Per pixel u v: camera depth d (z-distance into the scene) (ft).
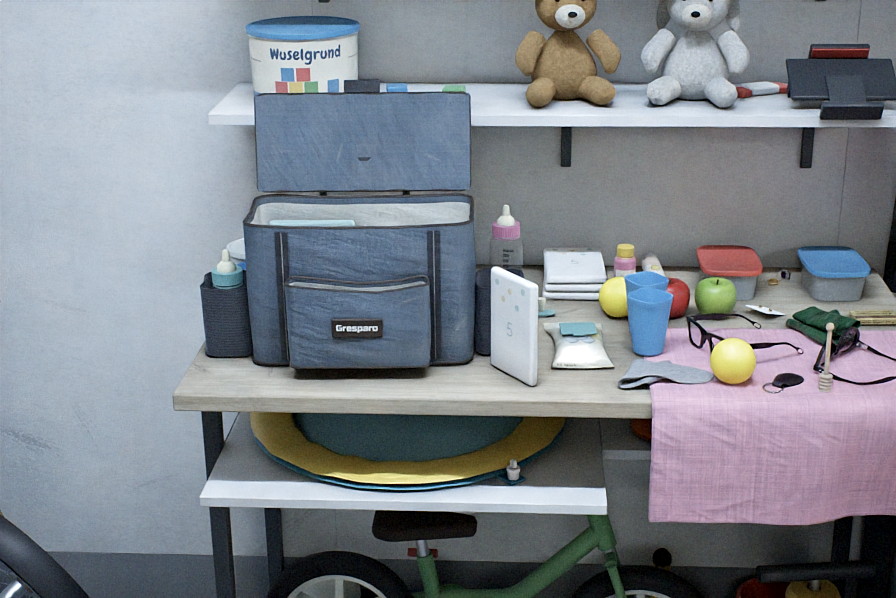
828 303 7.941
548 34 8.142
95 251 8.820
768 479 6.735
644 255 8.467
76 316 8.993
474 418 7.872
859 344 7.243
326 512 9.405
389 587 8.352
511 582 9.514
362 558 8.360
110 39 8.317
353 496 7.033
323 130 7.307
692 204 8.461
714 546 9.312
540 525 9.338
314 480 7.200
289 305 6.830
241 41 8.272
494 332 7.031
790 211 8.439
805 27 8.035
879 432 6.637
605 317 7.770
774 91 7.831
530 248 8.629
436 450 7.497
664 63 7.719
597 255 8.319
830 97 7.371
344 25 7.745
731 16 7.585
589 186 8.461
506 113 7.467
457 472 7.113
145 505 9.474
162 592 9.721
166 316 8.953
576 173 8.436
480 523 9.361
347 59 7.658
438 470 7.116
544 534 9.361
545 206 8.524
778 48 8.088
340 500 7.003
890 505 6.868
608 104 7.650
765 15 8.024
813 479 6.715
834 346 7.059
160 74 8.376
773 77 8.151
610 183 8.446
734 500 6.794
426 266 6.923
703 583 9.421
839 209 8.415
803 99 7.412
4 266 8.897
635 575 8.234
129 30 8.290
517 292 6.780
